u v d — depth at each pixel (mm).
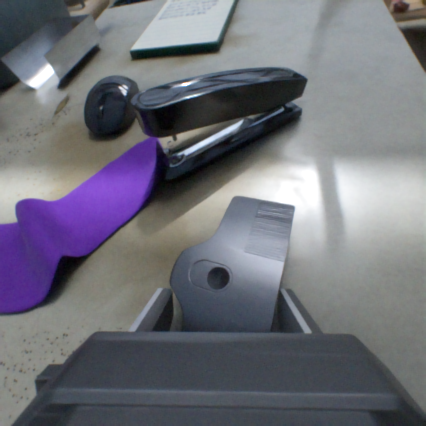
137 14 511
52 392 60
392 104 235
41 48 413
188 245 189
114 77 289
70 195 240
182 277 143
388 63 271
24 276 197
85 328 168
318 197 192
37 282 187
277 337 78
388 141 211
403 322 138
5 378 159
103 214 219
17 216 204
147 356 71
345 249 167
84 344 76
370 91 250
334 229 176
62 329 171
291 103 247
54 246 183
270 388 60
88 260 198
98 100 280
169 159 226
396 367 128
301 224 182
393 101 237
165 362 68
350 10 354
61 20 426
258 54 332
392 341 135
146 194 217
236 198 179
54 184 258
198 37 366
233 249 148
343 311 147
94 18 450
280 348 73
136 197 223
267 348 73
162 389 60
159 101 173
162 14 448
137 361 69
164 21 427
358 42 304
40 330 173
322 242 172
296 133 236
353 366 66
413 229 166
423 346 131
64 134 307
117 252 197
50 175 267
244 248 147
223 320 127
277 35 352
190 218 203
